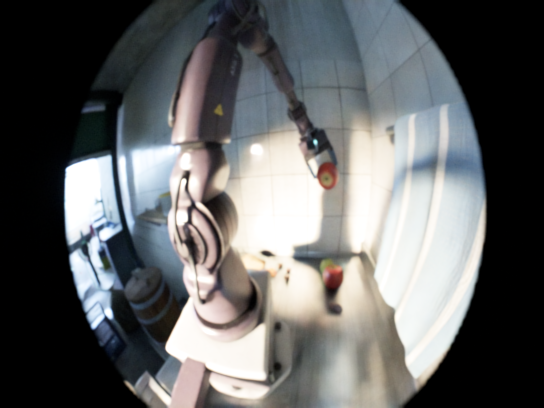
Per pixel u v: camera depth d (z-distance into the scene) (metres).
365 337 0.240
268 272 0.296
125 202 1.089
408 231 0.158
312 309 0.371
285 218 0.606
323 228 0.577
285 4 0.320
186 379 0.083
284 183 0.568
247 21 0.113
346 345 0.240
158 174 0.751
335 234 0.571
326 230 0.576
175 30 0.428
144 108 0.656
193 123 0.108
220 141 0.138
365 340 0.232
